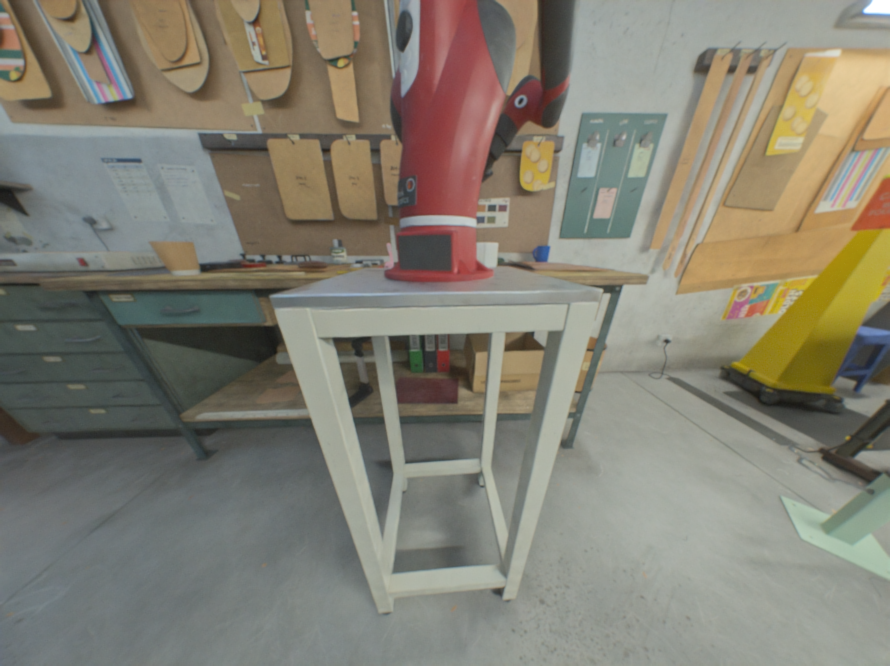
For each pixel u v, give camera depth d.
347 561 0.732
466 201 0.333
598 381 1.709
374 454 1.112
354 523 0.431
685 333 1.722
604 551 0.753
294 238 1.355
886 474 0.691
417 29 0.266
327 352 0.294
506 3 0.949
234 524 0.832
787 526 0.818
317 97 1.098
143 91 1.070
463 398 1.116
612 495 0.923
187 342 1.106
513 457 1.092
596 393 1.568
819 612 0.625
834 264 1.264
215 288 0.711
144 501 0.910
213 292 0.752
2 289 0.837
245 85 1.077
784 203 1.361
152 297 0.752
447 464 0.905
